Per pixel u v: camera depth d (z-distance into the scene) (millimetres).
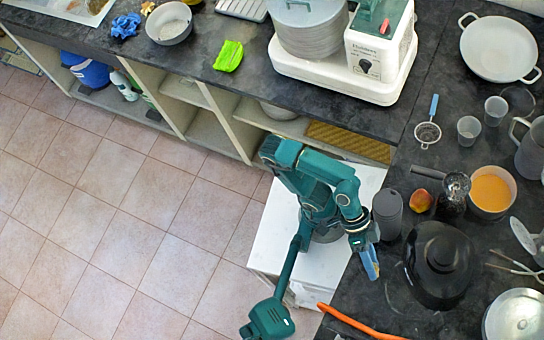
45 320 2462
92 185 2707
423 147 1538
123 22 1931
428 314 1353
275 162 1229
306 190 1347
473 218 1428
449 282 1235
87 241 2586
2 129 2996
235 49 1781
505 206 1399
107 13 2009
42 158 2845
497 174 1428
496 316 1251
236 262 2397
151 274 2452
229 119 2176
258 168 2558
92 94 2868
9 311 2519
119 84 2634
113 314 2410
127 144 2762
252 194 2512
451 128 1544
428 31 1690
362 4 1360
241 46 1782
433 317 1348
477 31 1611
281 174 1273
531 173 1396
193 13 1913
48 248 2615
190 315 2340
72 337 2402
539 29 1614
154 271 2455
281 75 1730
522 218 1398
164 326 2342
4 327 2489
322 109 1651
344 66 1579
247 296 2326
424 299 1312
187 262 2442
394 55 1406
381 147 1994
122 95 2820
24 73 3137
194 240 2478
